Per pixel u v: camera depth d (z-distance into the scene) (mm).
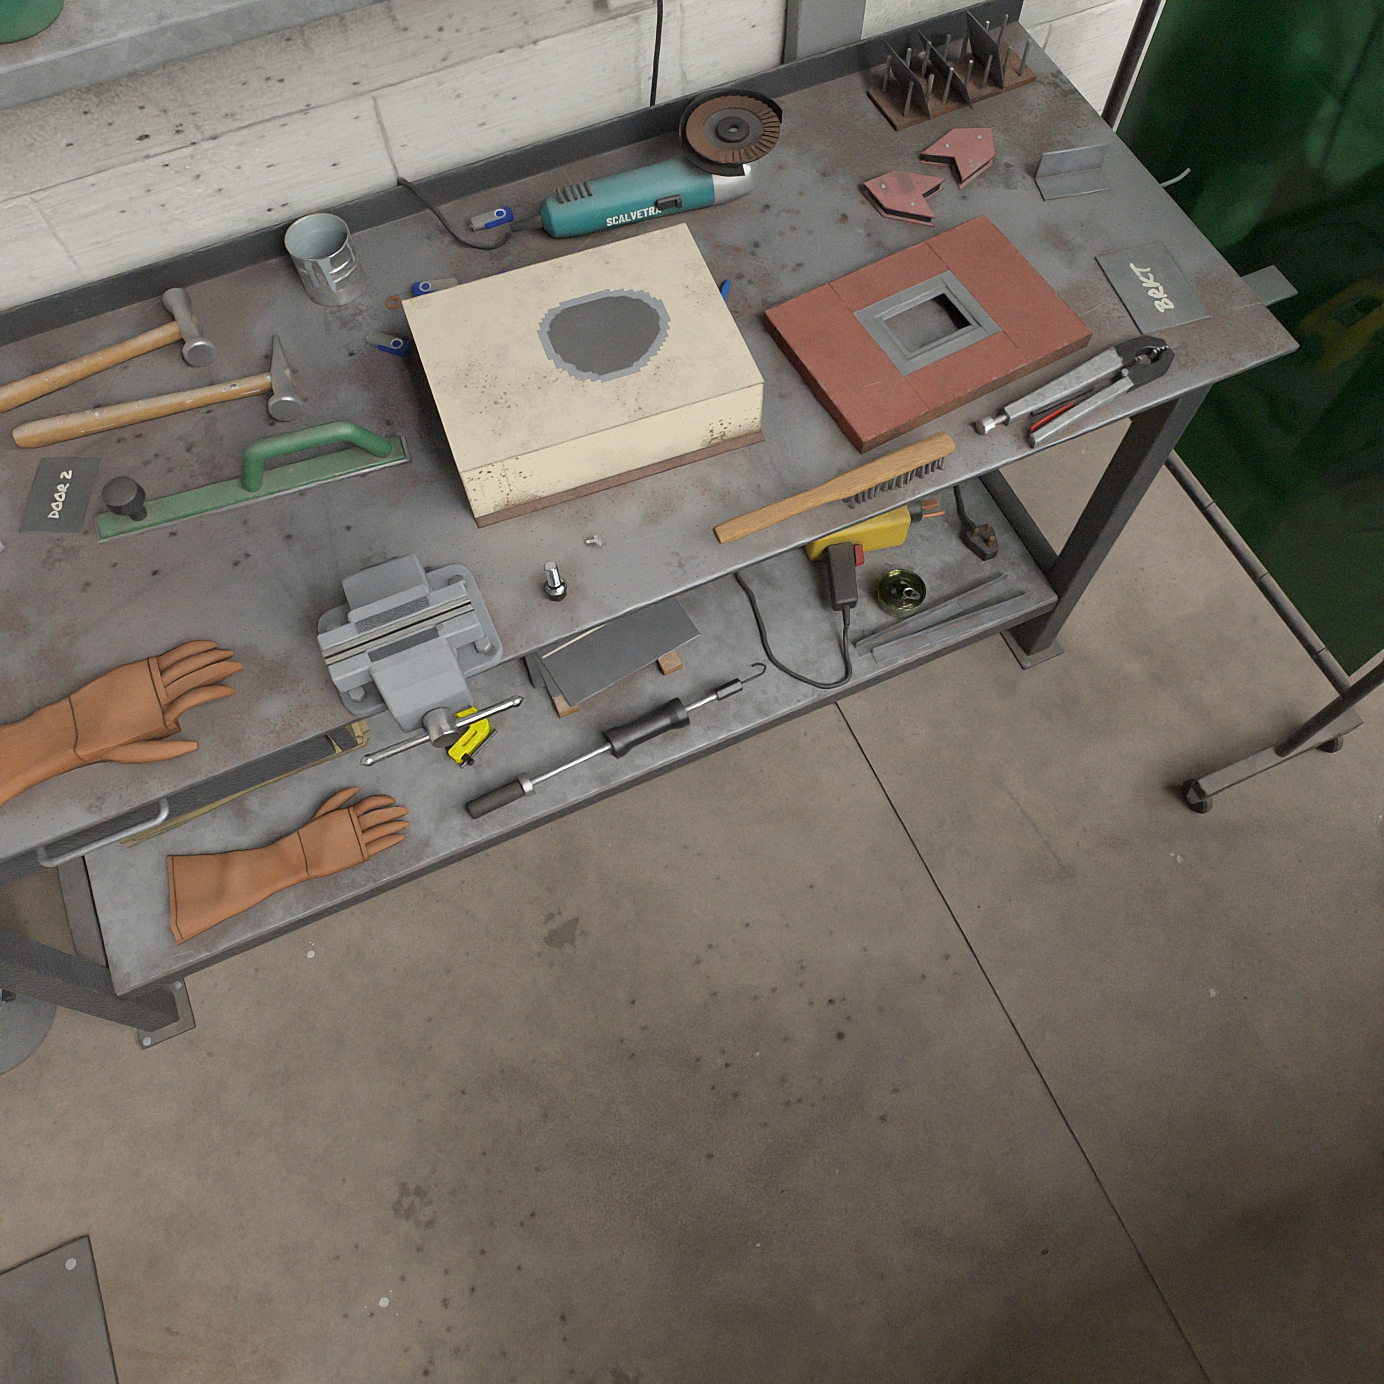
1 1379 1620
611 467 1229
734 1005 1842
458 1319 1656
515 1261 1688
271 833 1738
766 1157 1746
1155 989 1848
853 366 1278
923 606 1897
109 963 1656
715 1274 1678
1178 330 1326
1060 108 1486
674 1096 1784
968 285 1327
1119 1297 1662
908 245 1386
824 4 1416
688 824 1973
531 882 1931
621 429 1177
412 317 1233
